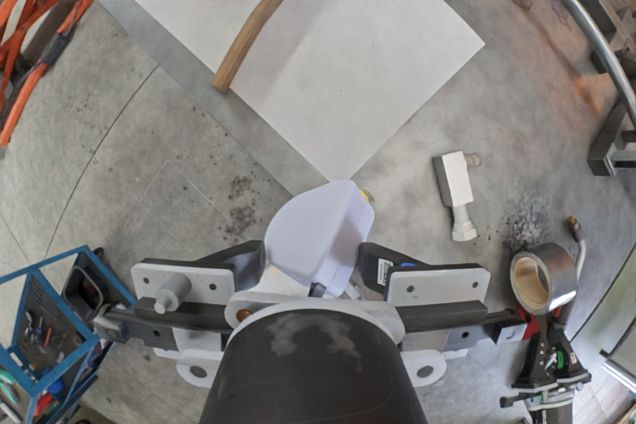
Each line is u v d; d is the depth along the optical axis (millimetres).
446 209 341
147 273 89
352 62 305
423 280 99
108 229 1158
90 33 981
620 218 378
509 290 369
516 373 401
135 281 90
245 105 304
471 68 317
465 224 319
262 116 307
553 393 252
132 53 1041
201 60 289
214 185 1180
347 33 299
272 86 302
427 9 301
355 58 305
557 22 314
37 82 973
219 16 282
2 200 1040
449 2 301
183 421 1361
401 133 323
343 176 324
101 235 1158
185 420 1360
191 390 1326
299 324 61
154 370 1290
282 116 309
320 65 303
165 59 284
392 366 56
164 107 1105
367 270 154
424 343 87
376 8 296
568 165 350
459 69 317
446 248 349
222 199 1192
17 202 1061
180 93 1104
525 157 341
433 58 311
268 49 295
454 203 311
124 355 1263
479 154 314
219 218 1203
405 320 94
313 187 324
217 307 92
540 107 333
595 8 292
